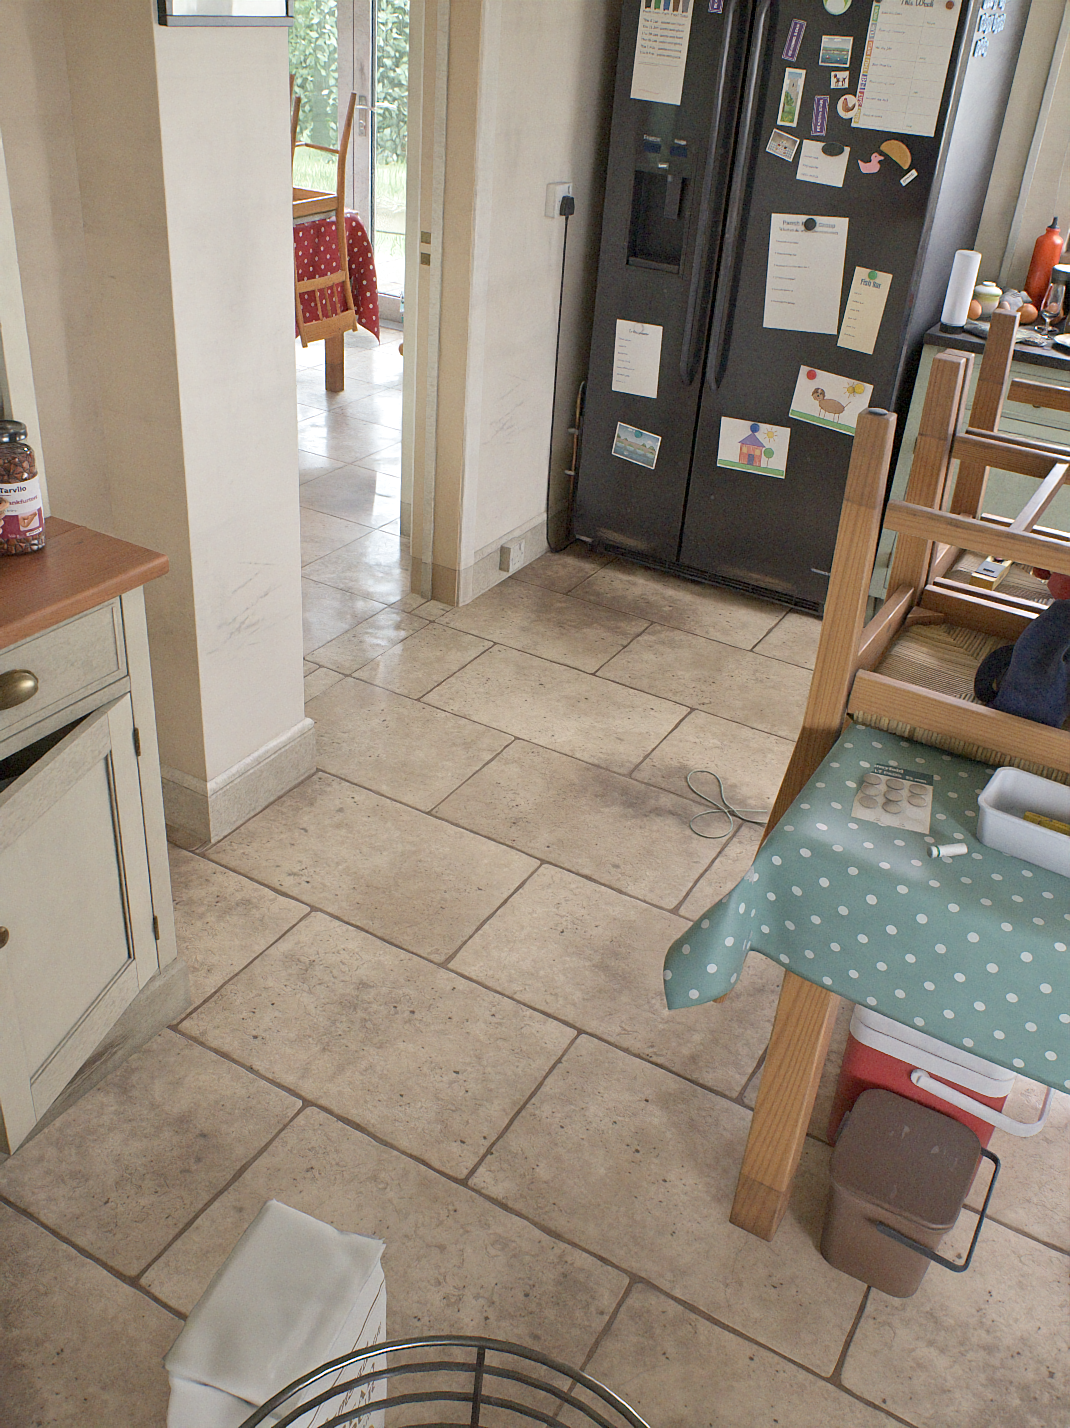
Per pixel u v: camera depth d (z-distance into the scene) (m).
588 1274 1.928
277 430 2.564
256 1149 2.083
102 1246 1.910
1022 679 1.790
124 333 2.300
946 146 3.216
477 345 3.482
